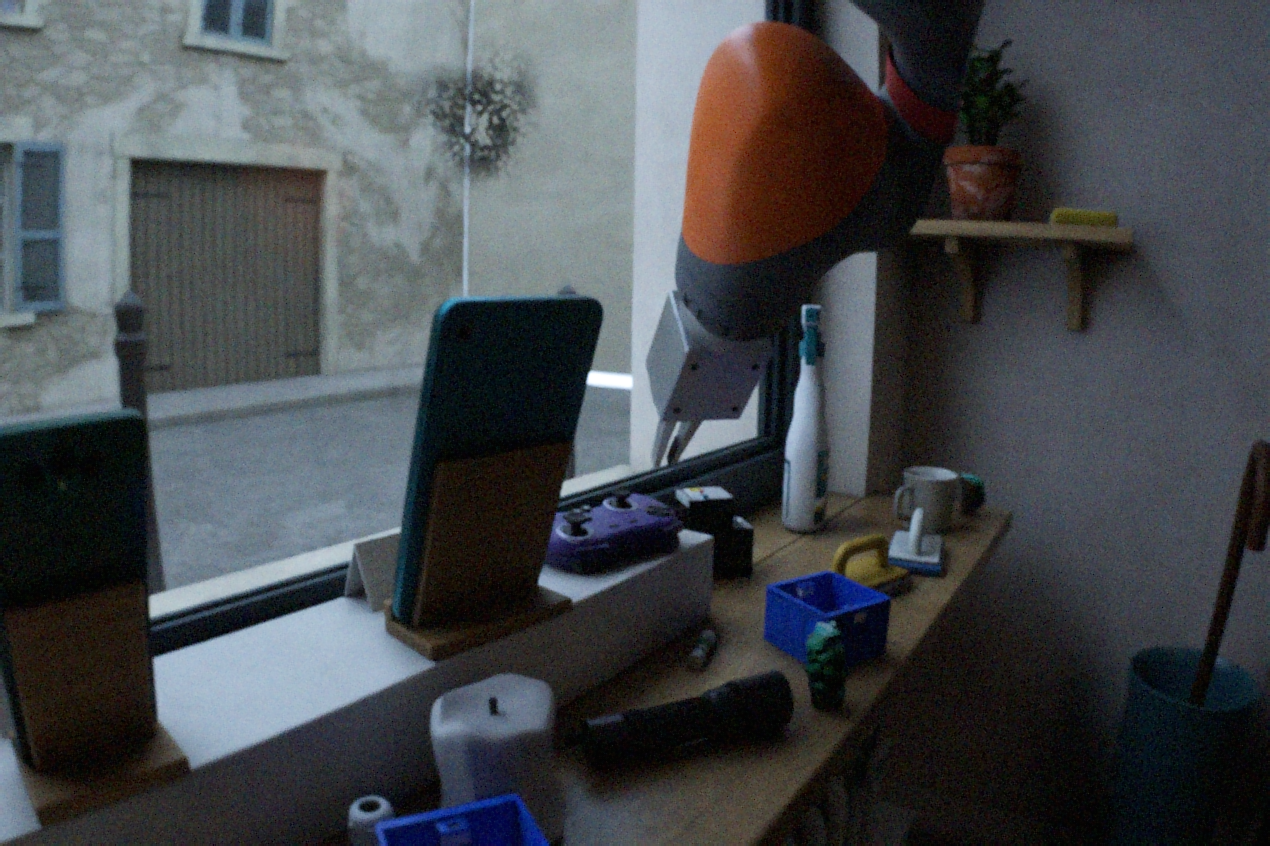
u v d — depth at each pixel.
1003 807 1.292
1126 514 1.130
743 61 0.431
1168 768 0.905
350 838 0.405
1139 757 0.948
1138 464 1.111
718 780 0.483
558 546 0.622
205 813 0.334
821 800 0.849
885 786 1.418
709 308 0.547
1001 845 1.286
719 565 0.839
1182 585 1.082
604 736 0.487
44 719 0.280
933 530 0.997
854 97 0.433
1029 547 1.232
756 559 0.908
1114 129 1.067
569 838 0.423
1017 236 1.020
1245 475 0.734
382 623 0.516
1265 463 0.656
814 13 1.136
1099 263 1.113
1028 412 1.211
